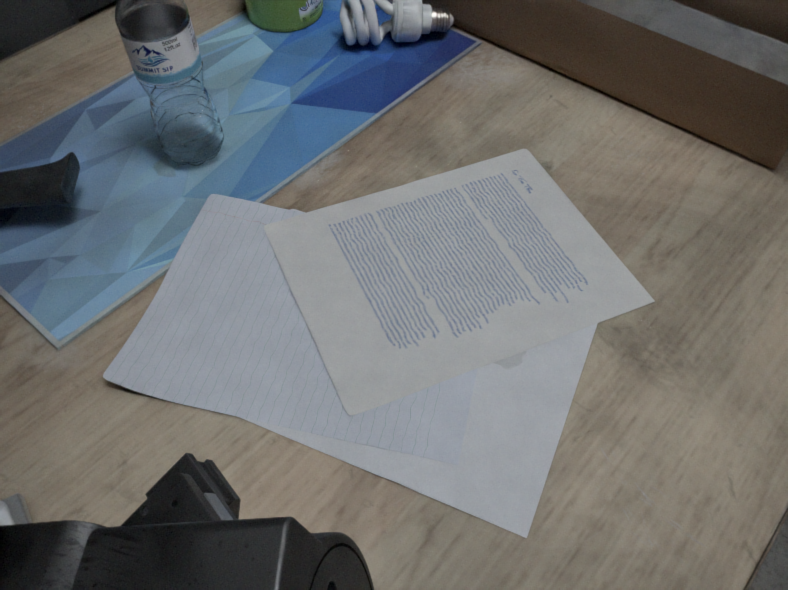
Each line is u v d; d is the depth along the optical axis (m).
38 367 0.564
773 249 0.641
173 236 0.645
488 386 0.552
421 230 0.653
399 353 0.569
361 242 0.643
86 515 0.490
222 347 0.574
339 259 0.631
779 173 0.704
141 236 0.645
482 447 0.520
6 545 0.187
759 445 0.522
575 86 0.791
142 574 0.169
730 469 0.511
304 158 0.711
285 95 0.774
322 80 0.791
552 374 0.559
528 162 0.712
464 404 0.541
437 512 0.491
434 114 0.761
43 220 0.658
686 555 0.473
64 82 0.796
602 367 0.564
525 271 0.623
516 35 0.810
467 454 0.517
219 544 0.168
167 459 0.515
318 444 0.522
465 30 0.861
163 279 0.620
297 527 0.170
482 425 0.532
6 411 0.540
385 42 0.837
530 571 0.467
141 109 0.759
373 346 0.573
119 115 0.753
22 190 0.615
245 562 0.163
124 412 0.539
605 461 0.514
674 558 0.472
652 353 0.572
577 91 0.786
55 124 0.744
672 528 0.484
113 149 0.719
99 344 0.577
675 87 0.718
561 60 0.790
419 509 0.492
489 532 0.482
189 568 0.166
